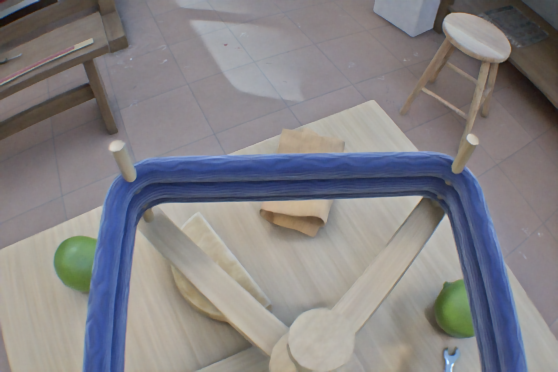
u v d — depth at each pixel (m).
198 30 2.005
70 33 1.284
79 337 0.381
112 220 0.295
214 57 1.870
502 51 1.294
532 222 1.382
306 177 0.338
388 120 0.589
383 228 0.482
